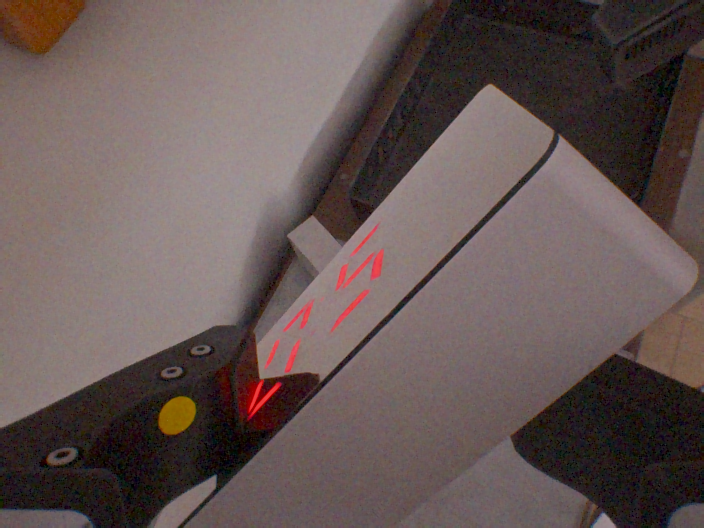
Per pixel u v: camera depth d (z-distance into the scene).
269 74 0.411
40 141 0.250
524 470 0.427
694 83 0.563
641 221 0.073
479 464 0.432
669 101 0.498
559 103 0.567
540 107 0.568
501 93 0.107
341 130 0.582
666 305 0.075
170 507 0.117
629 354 0.455
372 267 0.104
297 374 0.100
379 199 0.543
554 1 0.570
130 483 0.087
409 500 0.094
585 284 0.075
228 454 0.105
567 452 0.096
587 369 0.081
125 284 0.344
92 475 0.054
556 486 0.419
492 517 0.415
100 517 0.051
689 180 0.811
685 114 0.548
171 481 0.096
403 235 0.100
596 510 0.727
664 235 0.074
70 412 0.084
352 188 0.497
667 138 0.539
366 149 0.575
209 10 0.324
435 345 0.081
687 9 0.100
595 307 0.076
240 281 0.491
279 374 0.112
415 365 0.083
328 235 0.464
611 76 0.116
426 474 0.092
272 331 0.152
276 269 0.556
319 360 0.094
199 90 0.343
